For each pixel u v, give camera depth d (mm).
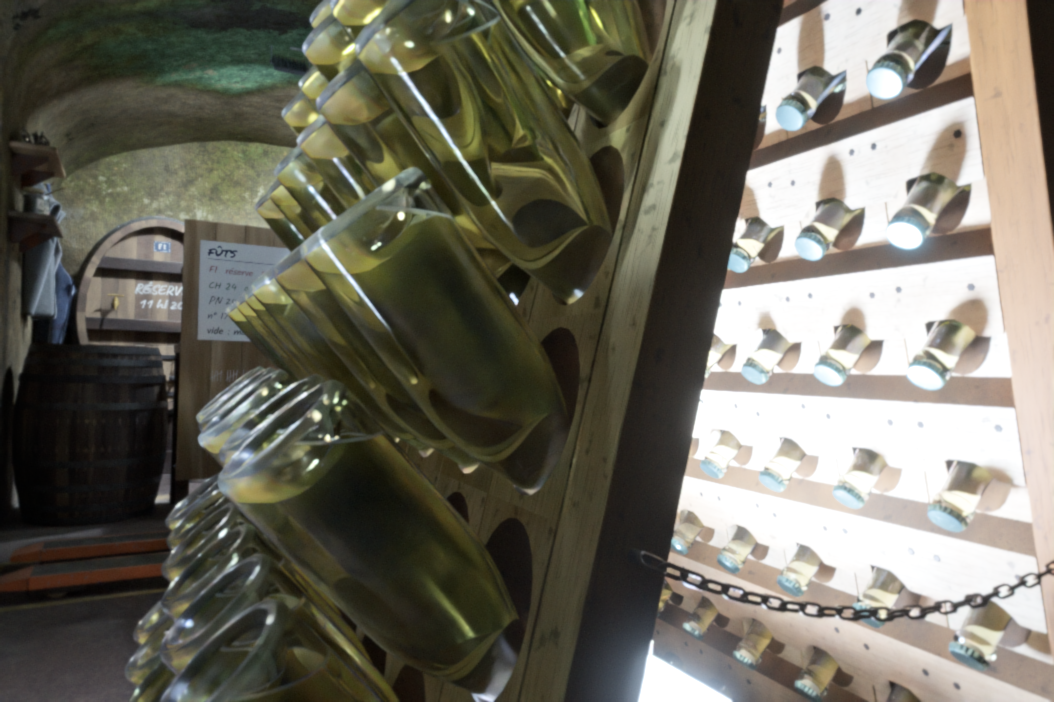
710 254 422
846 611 837
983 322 626
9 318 3488
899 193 691
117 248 4796
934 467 694
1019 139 574
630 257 434
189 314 3610
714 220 424
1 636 2082
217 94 5051
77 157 5477
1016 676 672
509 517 484
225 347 3688
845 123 722
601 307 449
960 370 676
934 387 648
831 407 788
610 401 412
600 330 443
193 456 3614
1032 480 617
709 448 1019
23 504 3450
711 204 423
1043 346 588
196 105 5218
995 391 639
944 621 742
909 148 653
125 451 3512
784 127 734
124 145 5718
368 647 678
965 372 671
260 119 5668
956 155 618
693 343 416
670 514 408
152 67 4312
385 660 667
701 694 782
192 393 3614
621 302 429
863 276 720
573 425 441
